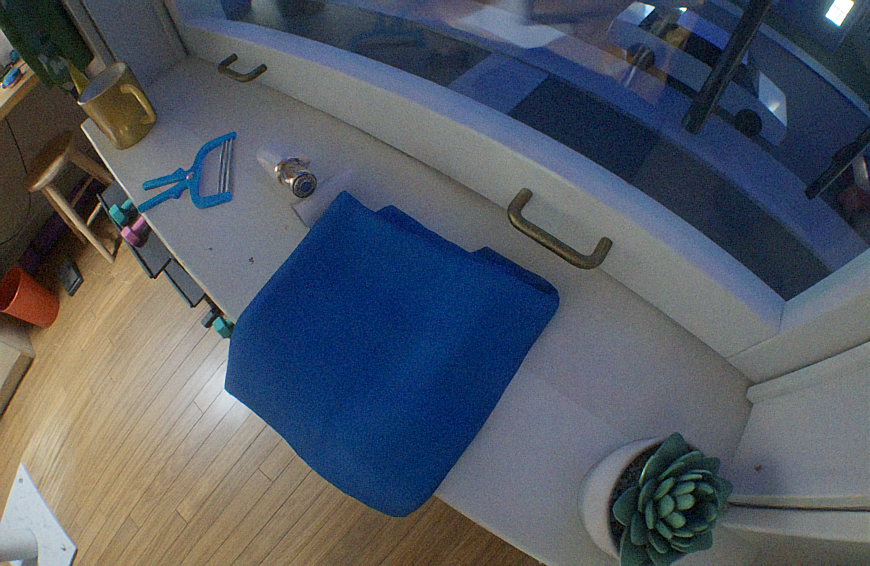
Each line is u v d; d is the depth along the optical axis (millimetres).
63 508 736
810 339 180
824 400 164
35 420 853
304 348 262
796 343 193
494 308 263
